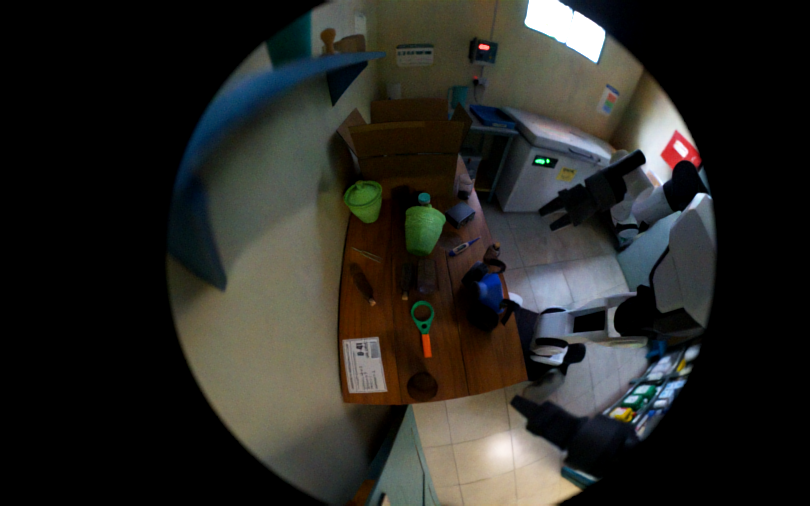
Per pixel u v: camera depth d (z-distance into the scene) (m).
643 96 0.740
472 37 0.804
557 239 1.660
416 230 0.506
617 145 1.516
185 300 0.057
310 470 0.115
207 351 0.070
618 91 0.944
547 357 0.818
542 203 1.663
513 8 0.491
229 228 0.136
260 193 0.197
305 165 0.331
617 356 1.052
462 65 1.048
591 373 1.005
